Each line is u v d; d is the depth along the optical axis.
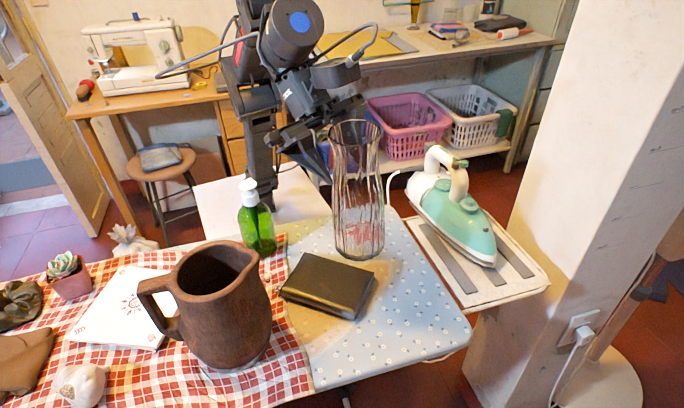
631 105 0.570
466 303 0.667
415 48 1.865
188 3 1.919
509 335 1.005
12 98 1.608
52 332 0.631
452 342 0.597
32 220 2.260
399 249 0.763
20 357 0.577
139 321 0.621
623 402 1.312
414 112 2.538
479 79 2.663
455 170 0.752
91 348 0.608
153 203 2.078
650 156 0.592
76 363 0.588
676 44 0.497
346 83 0.437
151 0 1.869
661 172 0.626
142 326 0.614
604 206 0.650
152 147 1.903
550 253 0.797
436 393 1.386
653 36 0.522
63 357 0.597
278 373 0.565
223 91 1.732
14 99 1.612
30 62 1.774
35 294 0.674
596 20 0.597
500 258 0.748
